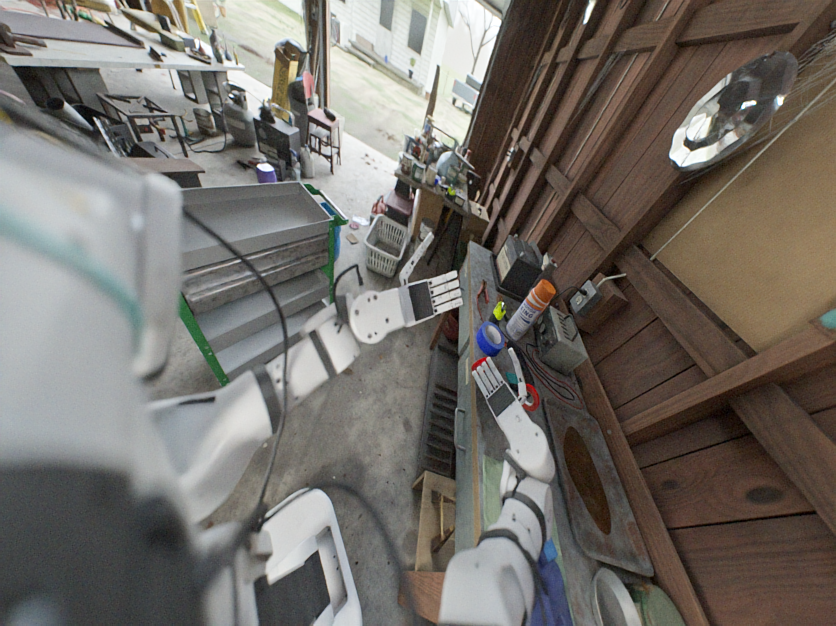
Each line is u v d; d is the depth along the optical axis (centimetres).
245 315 115.2
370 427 138.1
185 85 266.1
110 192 12.5
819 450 44.7
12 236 6.5
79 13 274.7
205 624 8.4
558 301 122.7
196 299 81.1
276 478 107.9
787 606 45.9
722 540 55.8
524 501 40.2
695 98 89.8
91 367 7.0
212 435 28.2
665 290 78.7
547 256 129.5
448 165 242.4
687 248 78.5
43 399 5.7
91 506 5.5
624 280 99.2
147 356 15.6
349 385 147.9
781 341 54.5
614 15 158.5
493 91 349.9
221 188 97.2
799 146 59.7
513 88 348.2
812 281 52.4
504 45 322.8
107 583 5.3
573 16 214.8
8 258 6.2
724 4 84.3
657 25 113.0
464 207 224.9
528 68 324.1
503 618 21.8
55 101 149.4
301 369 34.8
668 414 65.9
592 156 129.7
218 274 85.0
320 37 330.2
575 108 163.4
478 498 54.8
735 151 72.5
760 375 51.7
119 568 5.6
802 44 60.3
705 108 73.8
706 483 60.7
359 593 97.4
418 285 50.4
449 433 147.4
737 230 67.2
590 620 48.7
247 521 12.8
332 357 37.7
